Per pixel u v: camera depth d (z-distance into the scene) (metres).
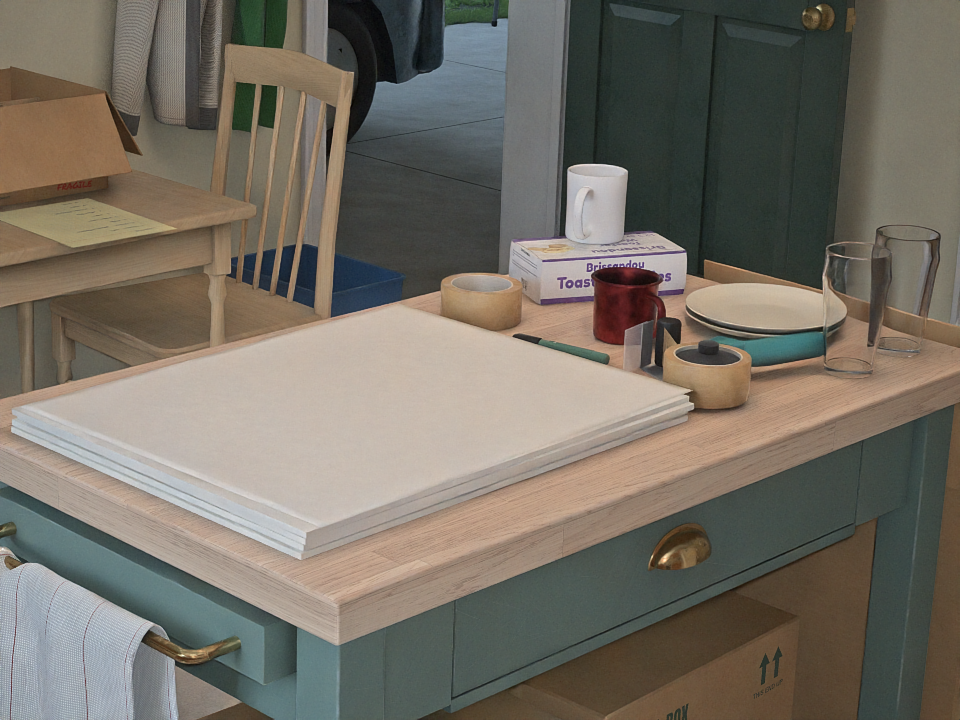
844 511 2.530
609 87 5.504
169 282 4.447
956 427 2.726
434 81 9.236
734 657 2.660
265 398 2.274
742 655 2.674
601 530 2.102
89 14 4.459
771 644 2.722
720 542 2.353
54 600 2.048
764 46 5.103
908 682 2.711
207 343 4.060
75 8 4.430
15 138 3.751
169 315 4.219
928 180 5.133
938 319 5.194
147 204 3.855
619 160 5.526
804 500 2.459
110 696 2.003
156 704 2.014
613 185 2.794
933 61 5.056
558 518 2.051
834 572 2.932
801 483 2.445
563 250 2.782
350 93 4.164
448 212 6.970
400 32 7.734
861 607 2.911
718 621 2.738
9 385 4.543
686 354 2.390
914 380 2.502
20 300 3.602
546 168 5.777
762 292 2.766
